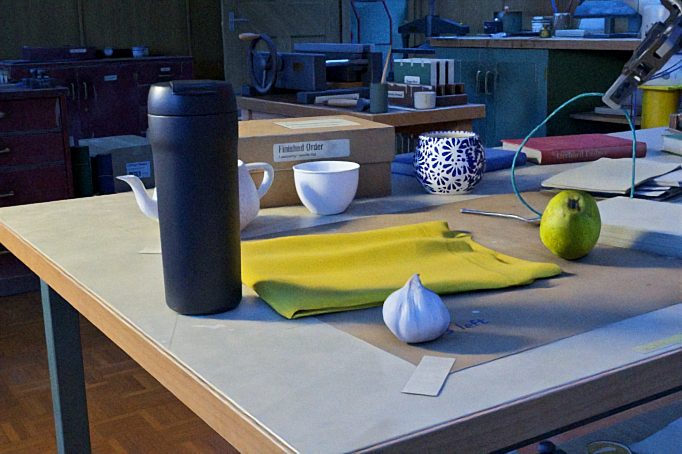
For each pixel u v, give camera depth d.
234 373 0.651
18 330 3.065
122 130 6.248
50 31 6.301
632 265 0.904
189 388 0.658
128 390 2.541
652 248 0.949
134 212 1.216
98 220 1.171
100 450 2.187
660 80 3.249
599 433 1.737
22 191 3.399
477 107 3.000
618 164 1.371
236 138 0.765
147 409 2.413
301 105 3.147
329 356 0.680
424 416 0.574
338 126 1.283
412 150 5.450
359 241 0.976
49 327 1.255
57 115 3.417
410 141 5.429
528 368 0.648
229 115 0.750
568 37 4.335
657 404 2.373
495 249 0.978
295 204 1.241
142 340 0.736
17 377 2.654
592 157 1.548
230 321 0.764
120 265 0.950
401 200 1.256
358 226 1.101
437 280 0.821
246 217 1.061
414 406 0.589
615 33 4.141
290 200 1.237
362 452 0.530
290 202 1.238
